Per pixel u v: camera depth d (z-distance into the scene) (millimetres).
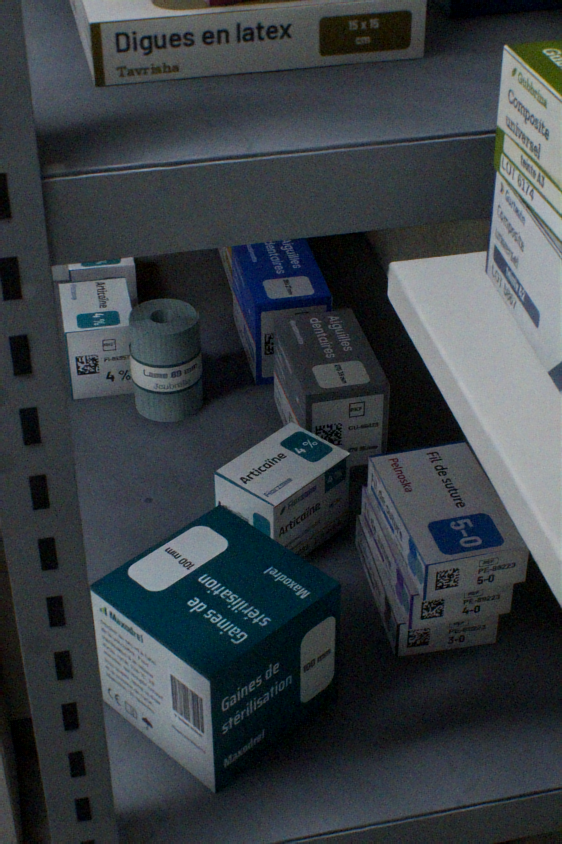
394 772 894
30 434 631
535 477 471
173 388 1186
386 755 905
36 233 575
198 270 1424
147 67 638
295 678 891
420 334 558
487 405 505
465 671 966
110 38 626
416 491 974
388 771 895
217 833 855
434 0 734
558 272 498
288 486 1021
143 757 904
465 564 921
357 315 1352
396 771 895
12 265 580
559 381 509
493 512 955
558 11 720
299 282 1233
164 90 635
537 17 713
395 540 973
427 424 1205
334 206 603
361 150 590
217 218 593
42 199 567
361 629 1000
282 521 1018
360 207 606
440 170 604
